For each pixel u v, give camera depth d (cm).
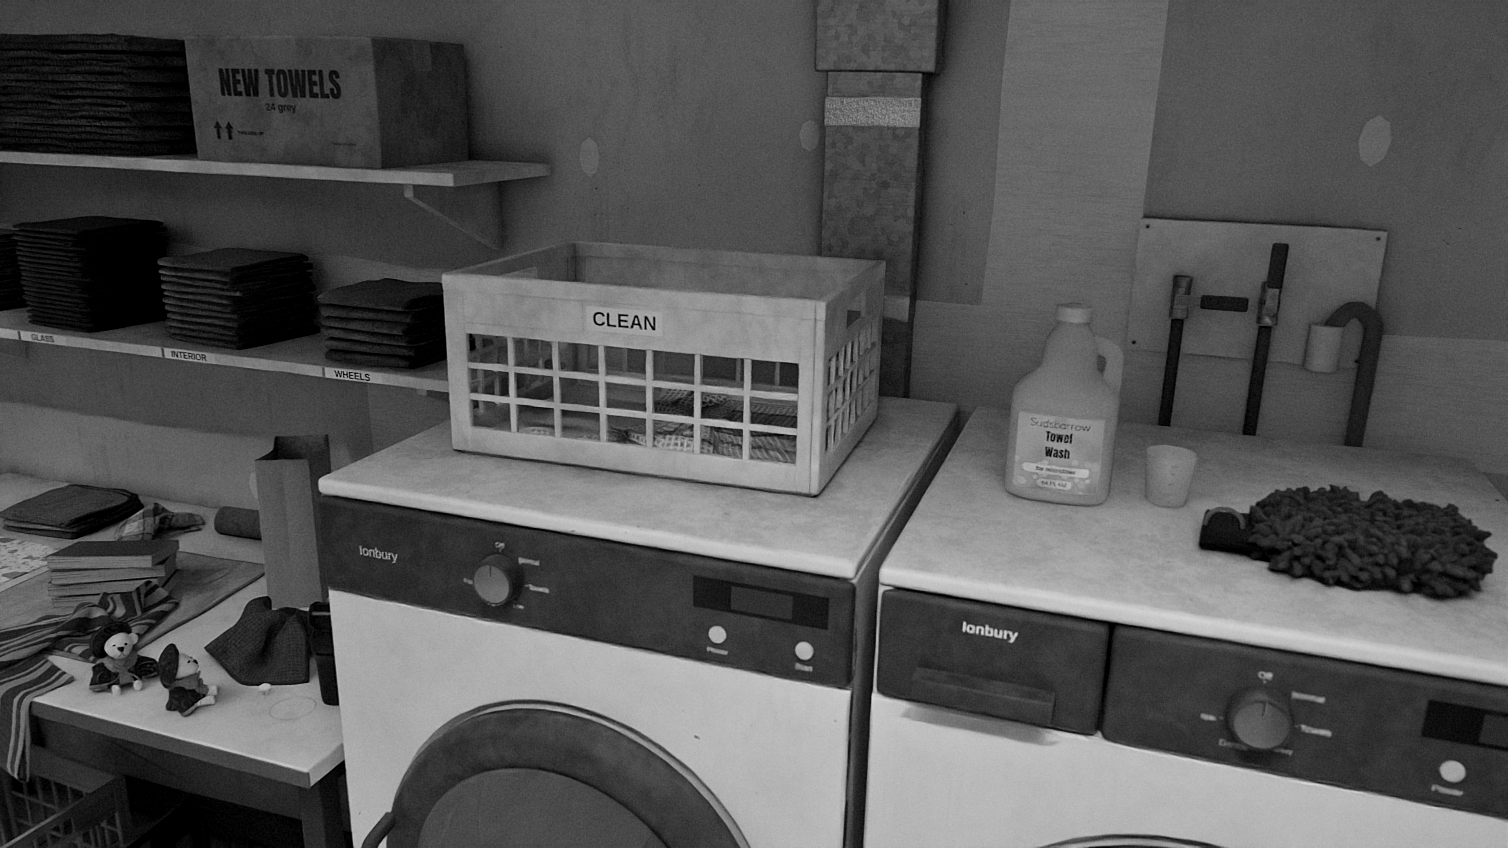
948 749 116.2
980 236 173.4
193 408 238.5
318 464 195.0
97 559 194.8
